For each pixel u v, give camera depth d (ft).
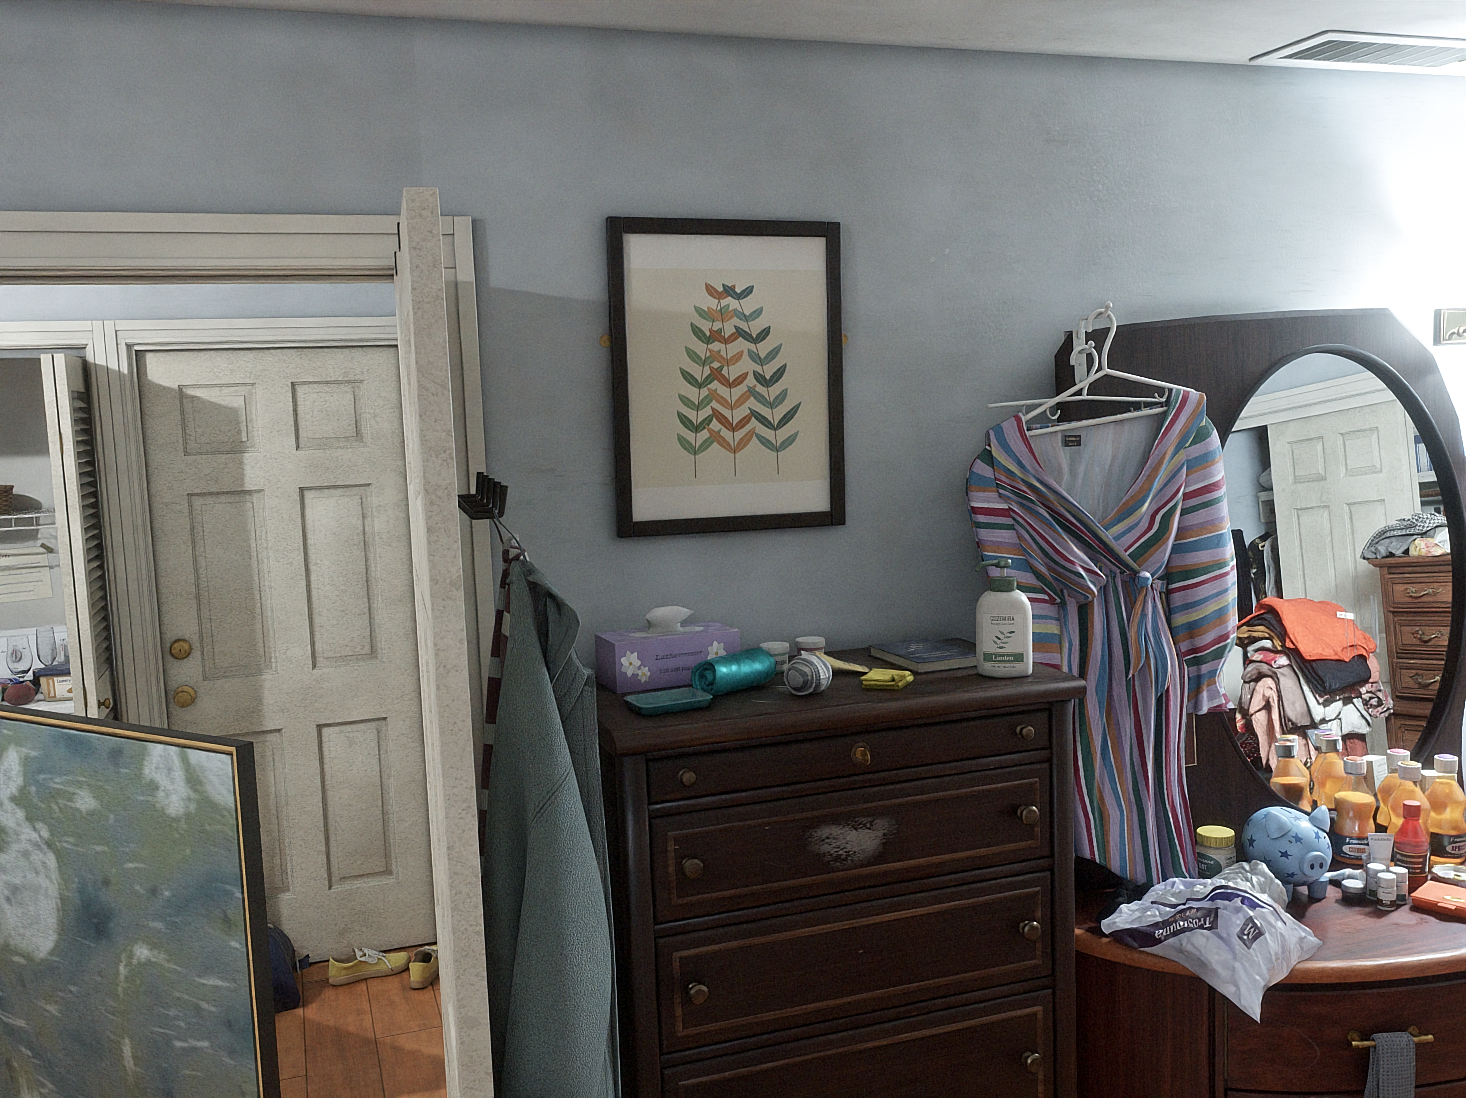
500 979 5.340
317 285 13.621
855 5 7.191
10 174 6.561
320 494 13.935
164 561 13.470
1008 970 7.245
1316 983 7.295
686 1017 6.645
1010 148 8.363
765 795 6.688
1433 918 7.852
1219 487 8.426
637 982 6.530
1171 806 8.201
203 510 13.553
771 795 6.699
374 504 14.100
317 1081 11.819
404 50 7.115
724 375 7.837
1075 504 7.988
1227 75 8.844
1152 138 8.698
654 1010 6.574
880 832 6.913
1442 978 7.402
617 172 7.553
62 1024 10.861
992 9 7.368
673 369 7.730
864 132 8.028
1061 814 7.262
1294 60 8.736
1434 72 9.250
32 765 10.662
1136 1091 7.722
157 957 10.076
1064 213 8.533
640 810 6.454
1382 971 7.267
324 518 13.950
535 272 7.452
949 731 6.994
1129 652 8.114
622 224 7.528
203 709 13.722
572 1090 5.300
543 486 7.576
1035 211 8.462
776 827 6.714
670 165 7.651
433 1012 13.081
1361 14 7.778
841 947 6.899
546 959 5.263
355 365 13.909
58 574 15.976
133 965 10.250
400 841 14.516
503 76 7.297
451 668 4.625
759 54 7.767
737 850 6.654
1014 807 7.170
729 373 7.846
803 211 7.945
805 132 7.904
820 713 6.665
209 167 6.852
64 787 10.463
